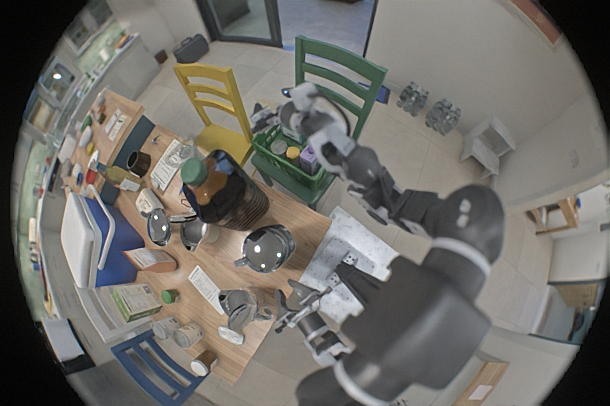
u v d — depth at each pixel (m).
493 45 0.569
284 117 0.337
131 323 0.548
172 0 1.003
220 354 0.525
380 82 0.589
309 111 0.323
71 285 0.716
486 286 1.233
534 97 0.586
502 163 1.322
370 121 1.569
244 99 1.637
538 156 0.771
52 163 0.621
